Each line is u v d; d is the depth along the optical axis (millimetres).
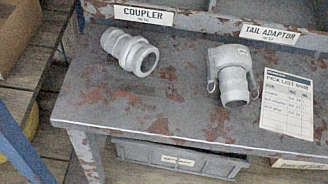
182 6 666
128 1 606
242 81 552
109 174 972
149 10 609
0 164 1037
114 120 548
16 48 731
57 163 1061
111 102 568
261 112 582
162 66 626
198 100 588
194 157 871
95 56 625
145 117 557
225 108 583
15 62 741
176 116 564
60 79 1258
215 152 1039
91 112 552
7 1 695
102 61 619
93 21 668
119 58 568
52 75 1266
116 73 606
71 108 553
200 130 552
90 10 626
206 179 992
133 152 934
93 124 540
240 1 695
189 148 1038
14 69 734
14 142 624
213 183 987
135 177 975
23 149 672
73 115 546
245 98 542
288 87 622
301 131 567
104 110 557
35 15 782
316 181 1019
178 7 663
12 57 723
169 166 980
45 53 770
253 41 665
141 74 577
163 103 577
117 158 982
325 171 1042
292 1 716
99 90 580
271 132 563
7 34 680
